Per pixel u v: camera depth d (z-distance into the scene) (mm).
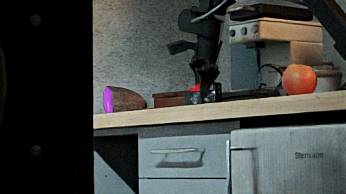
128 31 3117
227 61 3310
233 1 2443
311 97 2077
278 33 2608
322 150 2045
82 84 787
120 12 3087
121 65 3124
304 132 2091
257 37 2578
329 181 2026
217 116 2339
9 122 747
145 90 3186
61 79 776
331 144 2024
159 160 2603
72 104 781
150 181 2635
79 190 779
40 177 760
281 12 2619
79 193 779
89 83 791
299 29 2655
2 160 741
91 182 786
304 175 2088
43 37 769
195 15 2469
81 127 784
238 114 2275
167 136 2575
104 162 2952
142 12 3138
